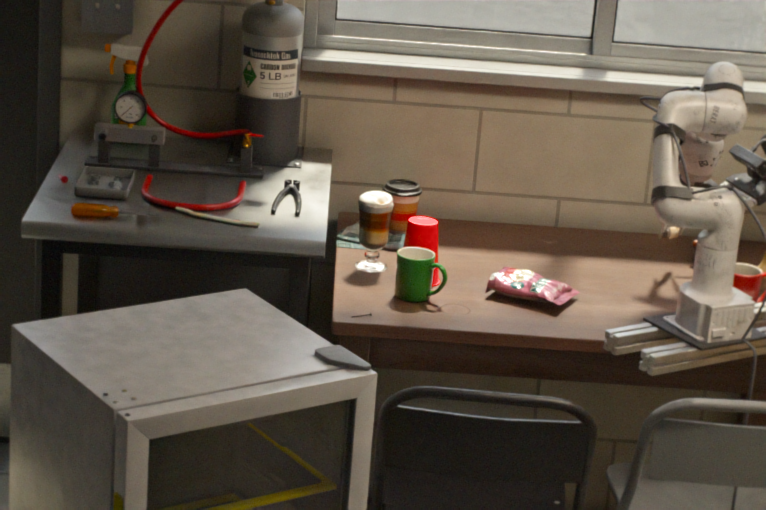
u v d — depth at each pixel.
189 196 4.013
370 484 4.740
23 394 3.372
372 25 4.491
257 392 3.178
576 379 3.891
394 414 3.461
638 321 3.936
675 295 4.104
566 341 3.820
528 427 3.443
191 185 4.087
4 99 4.576
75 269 4.554
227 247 3.799
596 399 4.666
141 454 3.068
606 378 3.890
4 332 4.772
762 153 4.462
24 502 3.431
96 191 3.949
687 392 4.660
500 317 3.898
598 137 4.449
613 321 3.925
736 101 3.751
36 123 4.596
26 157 4.623
